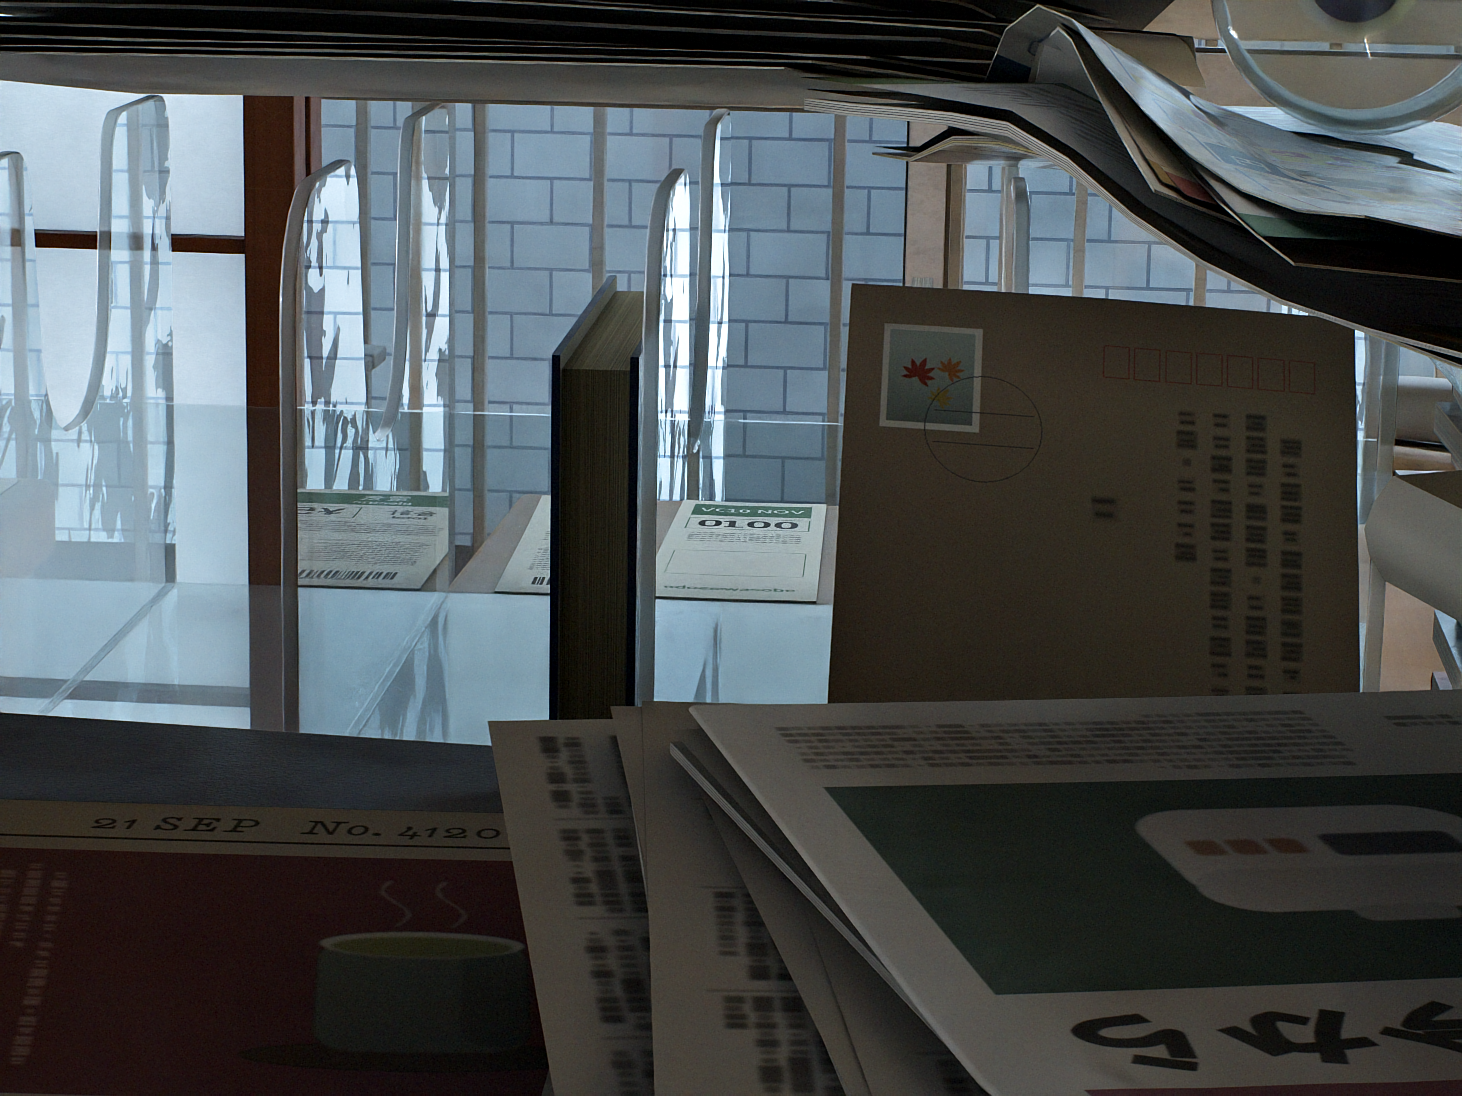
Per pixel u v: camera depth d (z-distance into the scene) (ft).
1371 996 1.489
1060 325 2.583
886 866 1.617
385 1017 1.960
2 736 2.551
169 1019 1.943
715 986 1.549
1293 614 2.491
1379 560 1.693
